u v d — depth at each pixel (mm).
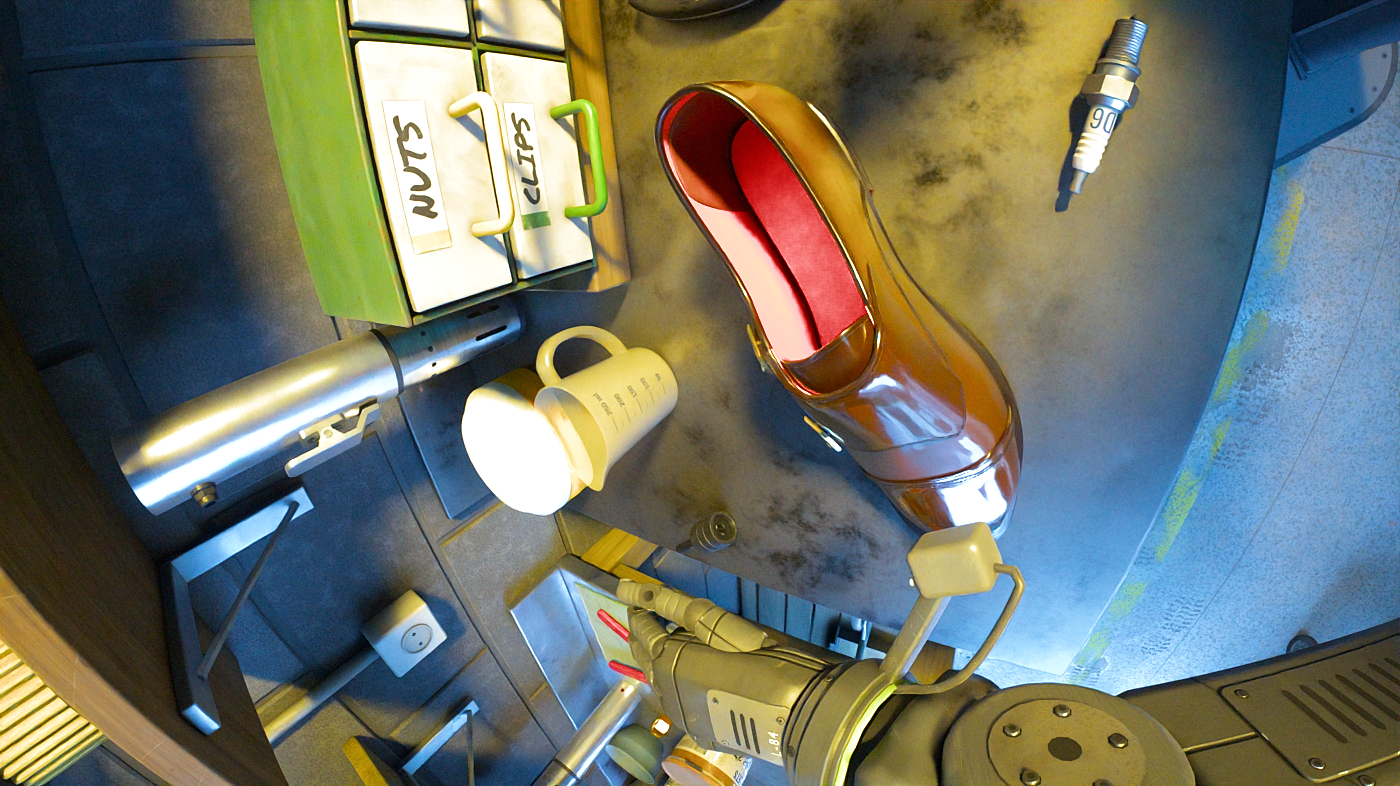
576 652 766
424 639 474
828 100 217
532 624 663
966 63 176
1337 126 340
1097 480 217
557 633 716
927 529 254
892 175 217
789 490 341
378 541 461
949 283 224
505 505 625
